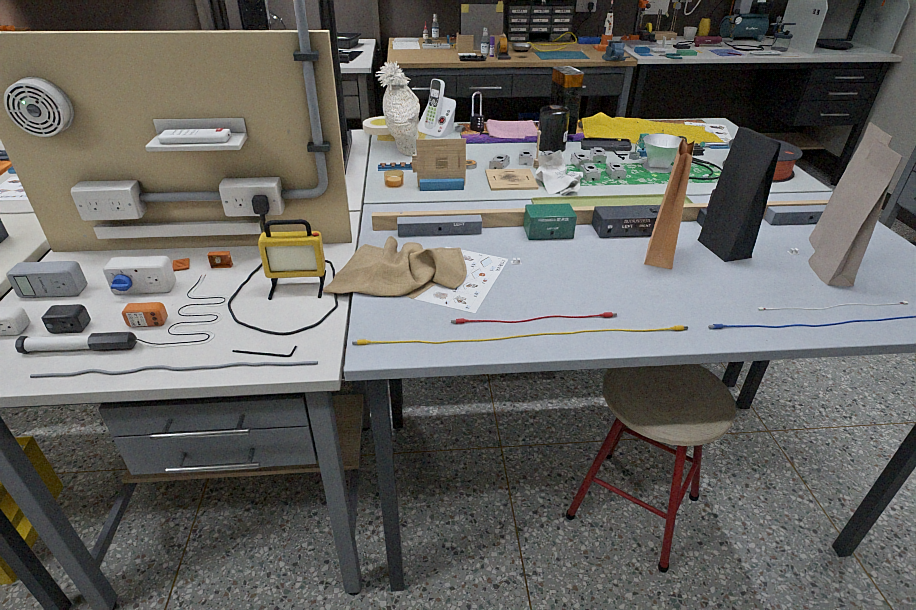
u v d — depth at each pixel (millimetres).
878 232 1391
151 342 1050
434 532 1584
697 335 1052
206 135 1124
